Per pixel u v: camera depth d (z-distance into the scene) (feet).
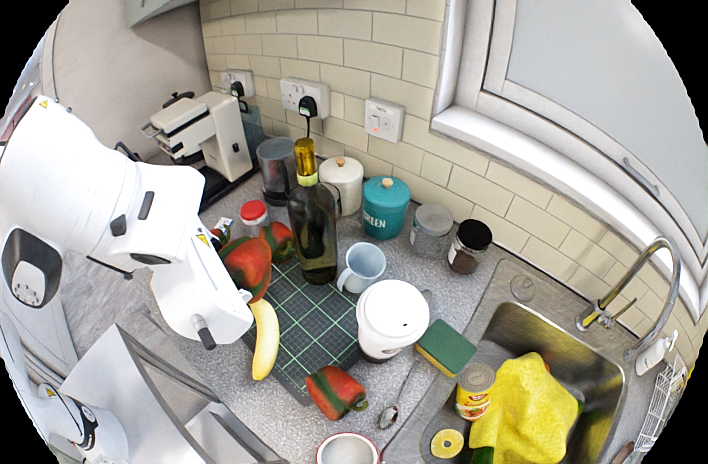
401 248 2.125
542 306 1.763
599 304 1.425
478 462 1.323
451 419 1.792
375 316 1.175
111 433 1.002
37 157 0.250
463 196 2.109
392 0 1.382
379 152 2.365
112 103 2.194
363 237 2.191
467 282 1.931
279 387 1.486
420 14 1.363
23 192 0.236
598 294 1.670
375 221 2.048
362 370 1.564
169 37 2.319
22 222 0.267
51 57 0.860
